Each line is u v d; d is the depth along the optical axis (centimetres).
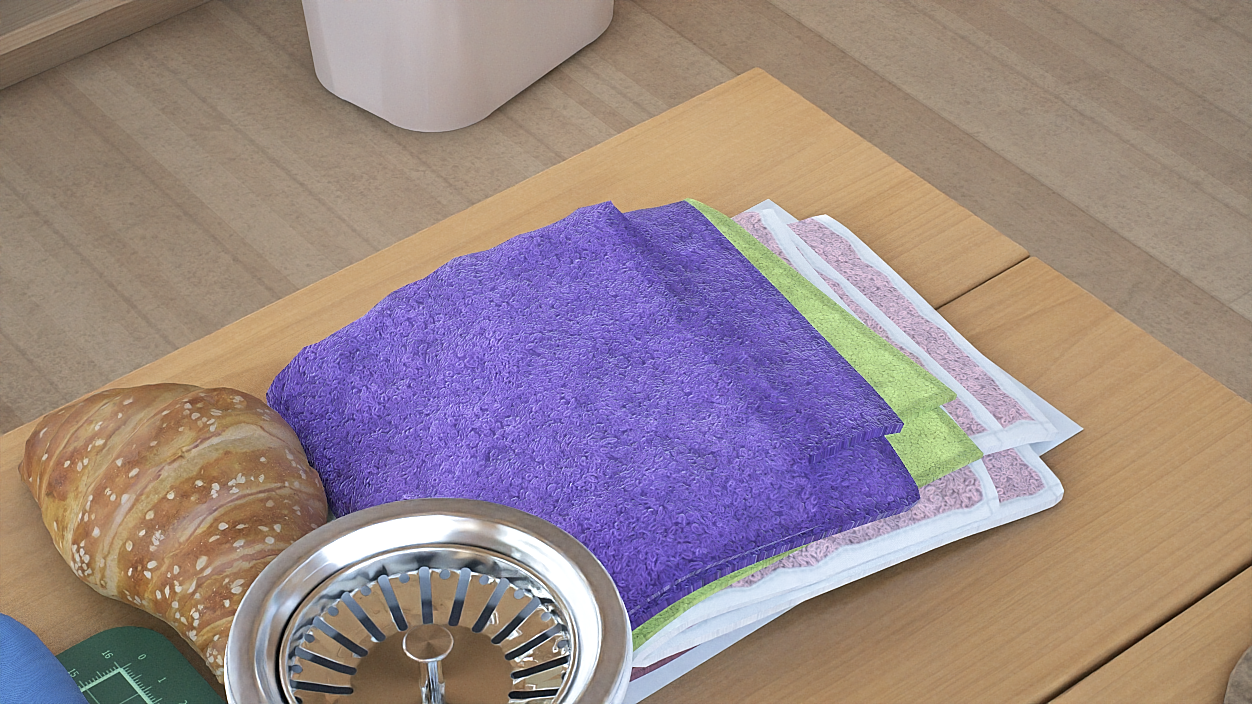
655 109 234.5
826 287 95.8
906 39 241.7
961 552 89.2
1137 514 90.4
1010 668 85.3
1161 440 93.1
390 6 223.3
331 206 225.2
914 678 85.1
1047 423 93.0
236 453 86.5
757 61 239.6
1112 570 88.5
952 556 89.1
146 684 85.2
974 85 236.3
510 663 78.3
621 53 241.0
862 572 87.5
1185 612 87.0
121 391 90.3
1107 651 85.9
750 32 243.1
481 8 225.3
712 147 106.3
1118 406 94.4
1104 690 84.6
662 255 93.8
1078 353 96.6
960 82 236.7
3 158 231.1
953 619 87.0
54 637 87.2
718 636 85.6
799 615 87.2
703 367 88.7
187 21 246.1
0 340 213.1
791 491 85.0
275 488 86.6
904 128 231.8
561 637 78.4
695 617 84.4
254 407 88.4
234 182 227.9
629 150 106.2
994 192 224.8
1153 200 223.6
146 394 88.5
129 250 221.3
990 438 90.9
